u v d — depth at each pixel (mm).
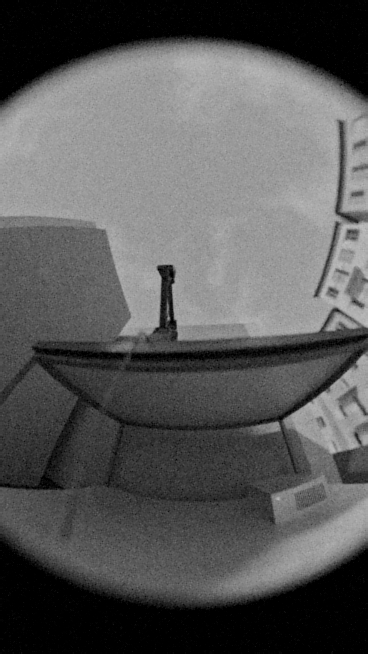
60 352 361
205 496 555
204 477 683
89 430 975
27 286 614
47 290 797
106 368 360
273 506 212
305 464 582
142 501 418
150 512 308
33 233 570
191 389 496
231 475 671
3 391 217
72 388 561
